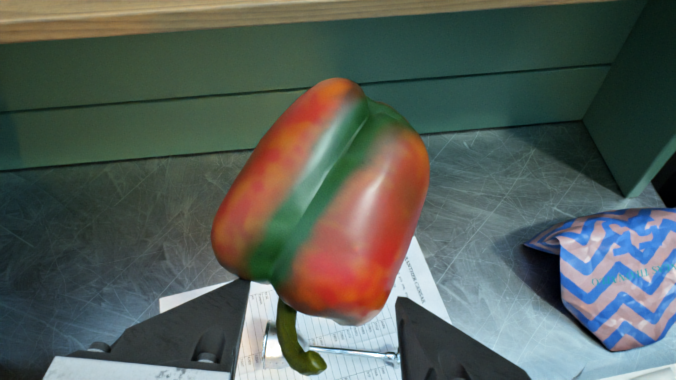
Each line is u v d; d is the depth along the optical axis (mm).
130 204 624
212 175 650
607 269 504
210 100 597
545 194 633
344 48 559
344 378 500
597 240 504
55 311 542
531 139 687
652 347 519
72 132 613
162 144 648
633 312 509
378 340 522
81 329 530
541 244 546
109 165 660
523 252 584
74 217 612
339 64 576
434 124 677
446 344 164
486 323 534
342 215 168
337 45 554
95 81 556
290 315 192
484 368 153
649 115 570
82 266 573
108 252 584
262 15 338
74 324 533
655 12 546
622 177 629
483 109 664
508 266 573
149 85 569
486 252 584
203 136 645
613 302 507
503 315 539
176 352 135
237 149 672
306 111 179
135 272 569
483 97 646
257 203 173
